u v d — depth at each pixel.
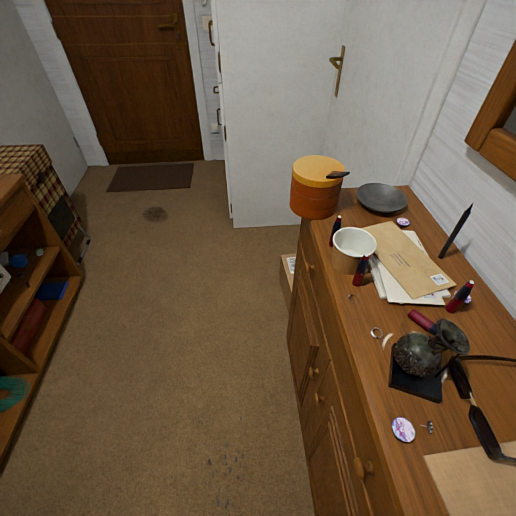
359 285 0.627
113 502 1.078
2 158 1.507
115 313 1.646
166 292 1.748
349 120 1.313
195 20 2.092
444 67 0.726
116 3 1.994
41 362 1.376
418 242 0.713
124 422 1.261
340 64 1.365
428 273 0.635
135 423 1.258
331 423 0.700
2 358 1.229
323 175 0.724
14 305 1.311
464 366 0.508
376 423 0.451
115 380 1.386
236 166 1.814
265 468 1.146
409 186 0.925
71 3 1.978
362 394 0.490
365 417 0.505
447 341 0.442
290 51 1.412
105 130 2.569
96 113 2.466
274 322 1.605
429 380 0.476
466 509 0.375
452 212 0.748
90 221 2.212
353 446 0.582
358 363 0.517
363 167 1.201
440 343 0.430
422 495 0.387
